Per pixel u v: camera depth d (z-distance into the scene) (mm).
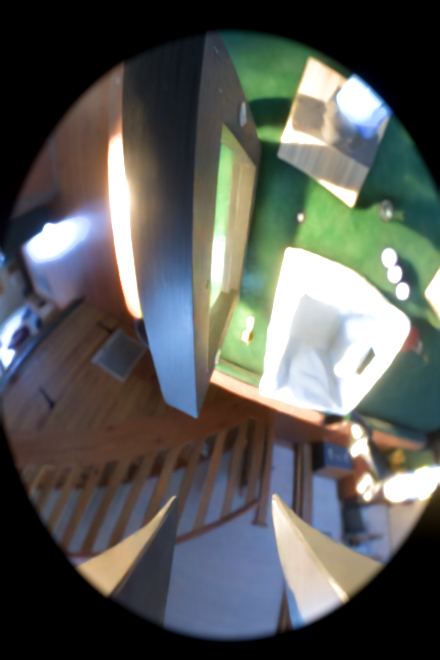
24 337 2134
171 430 1380
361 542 1267
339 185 260
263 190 332
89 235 1439
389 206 226
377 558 1049
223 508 1068
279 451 2371
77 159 955
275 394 374
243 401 1739
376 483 300
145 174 84
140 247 115
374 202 255
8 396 861
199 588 1076
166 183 85
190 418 1498
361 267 342
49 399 1111
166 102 58
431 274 254
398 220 246
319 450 2153
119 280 1673
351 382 328
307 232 351
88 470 1206
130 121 65
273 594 1085
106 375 1540
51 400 1116
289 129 235
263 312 507
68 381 1316
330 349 453
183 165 78
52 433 957
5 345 1862
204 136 74
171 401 245
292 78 180
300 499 1843
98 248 1506
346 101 98
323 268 294
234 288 442
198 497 1775
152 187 88
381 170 212
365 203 266
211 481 1187
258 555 1408
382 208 246
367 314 300
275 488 1997
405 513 1288
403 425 576
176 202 91
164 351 178
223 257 451
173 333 157
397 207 233
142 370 1686
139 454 1171
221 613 910
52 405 1094
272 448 1458
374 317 275
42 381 1178
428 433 546
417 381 428
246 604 1002
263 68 182
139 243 114
